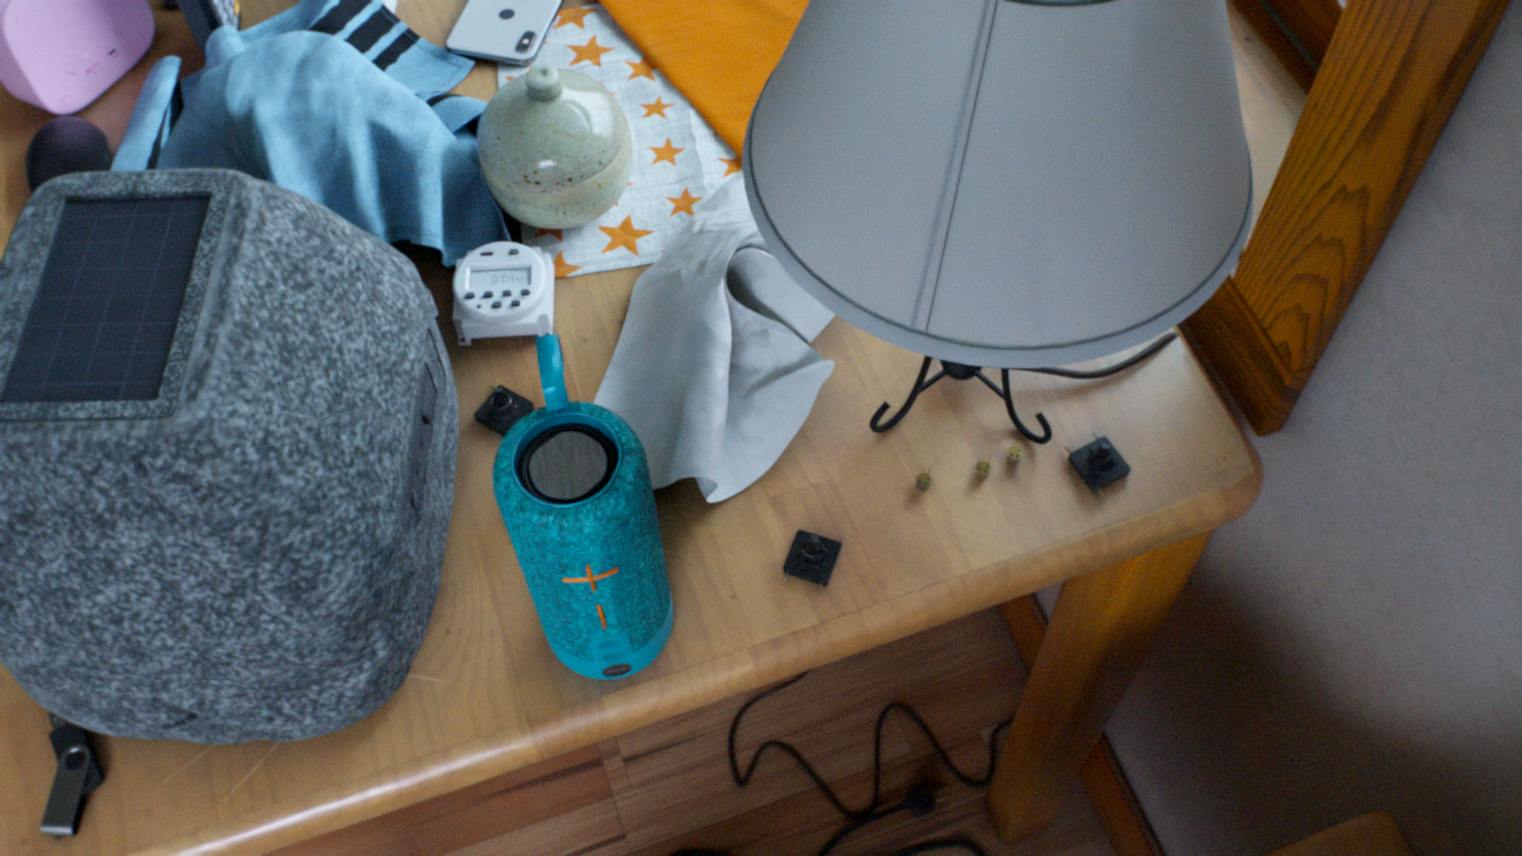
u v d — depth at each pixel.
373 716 0.759
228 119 0.843
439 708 0.761
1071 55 0.548
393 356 0.722
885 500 0.825
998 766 1.368
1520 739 0.758
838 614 0.787
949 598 0.794
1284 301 0.826
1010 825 1.397
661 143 0.977
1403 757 0.881
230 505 0.624
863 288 0.641
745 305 0.859
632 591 0.690
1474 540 0.747
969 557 0.804
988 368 0.873
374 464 0.686
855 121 0.605
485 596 0.797
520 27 1.031
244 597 0.653
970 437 0.847
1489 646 0.761
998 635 1.580
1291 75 0.966
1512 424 0.691
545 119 0.870
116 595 0.651
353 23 1.011
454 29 1.032
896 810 1.456
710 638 0.780
